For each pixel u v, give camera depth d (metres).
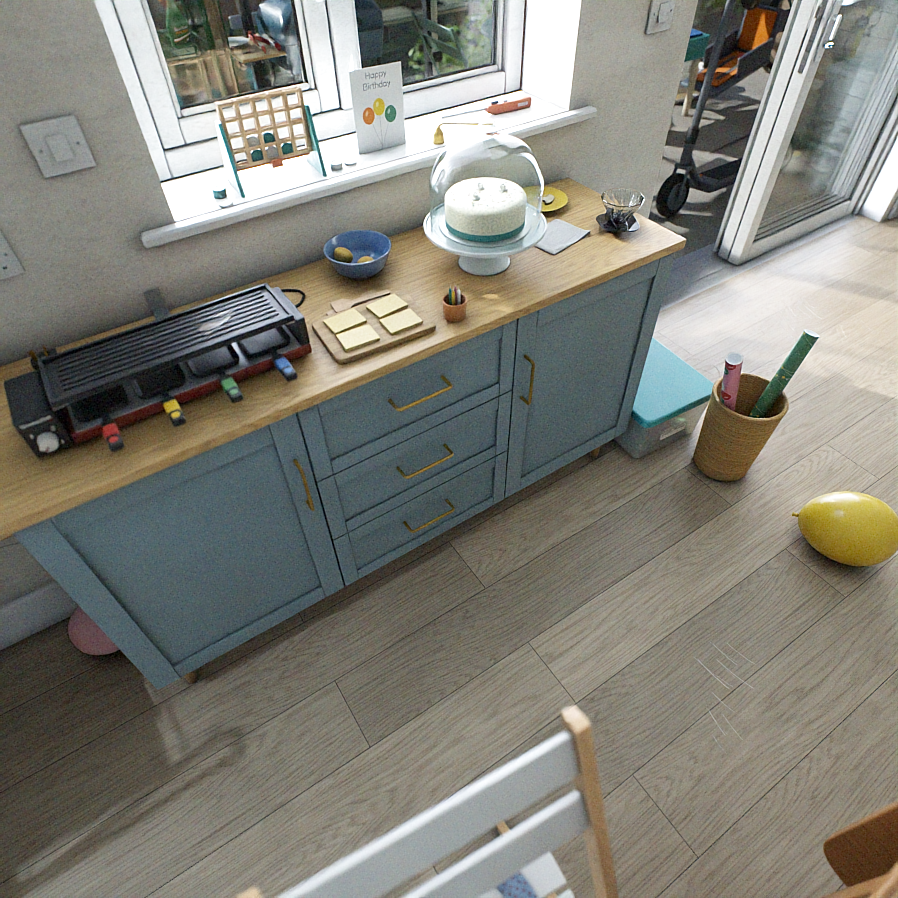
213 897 1.267
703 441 1.947
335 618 1.690
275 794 1.395
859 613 1.663
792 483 1.975
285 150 1.342
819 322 2.555
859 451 2.061
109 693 1.563
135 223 1.203
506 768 0.701
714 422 1.856
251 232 1.343
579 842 1.318
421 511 1.599
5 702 1.553
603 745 1.450
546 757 0.713
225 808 1.378
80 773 1.435
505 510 1.929
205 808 1.379
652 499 1.944
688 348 2.458
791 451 2.069
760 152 2.545
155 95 1.276
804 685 1.534
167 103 1.297
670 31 1.642
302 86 1.435
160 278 1.295
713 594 1.712
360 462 1.335
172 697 1.552
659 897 1.249
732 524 1.872
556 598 1.715
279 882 1.282
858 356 2.399
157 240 1.212
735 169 3.257
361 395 1.210
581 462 2.058
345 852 1.316
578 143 1.703
